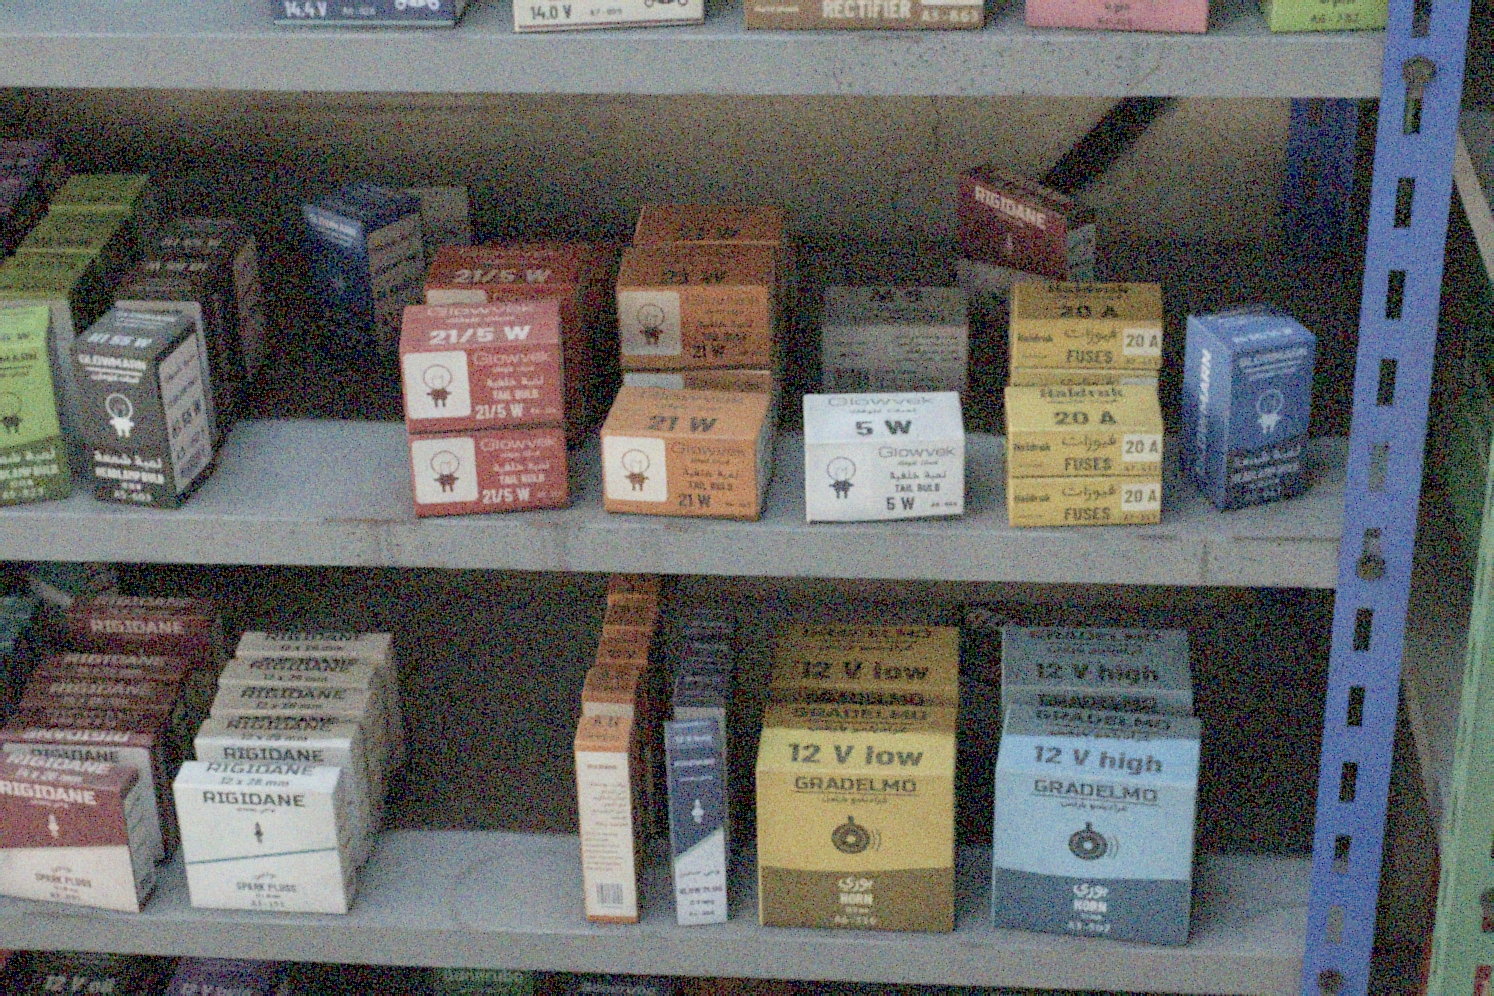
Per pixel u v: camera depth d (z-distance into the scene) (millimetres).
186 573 2031
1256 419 1481
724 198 1848
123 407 1512
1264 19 1368
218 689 1828
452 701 1873
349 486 1557
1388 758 1536
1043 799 1589
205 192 1879
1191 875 1609
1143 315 1516
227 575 2028
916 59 1365
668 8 1377
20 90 1855
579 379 1568
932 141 1815
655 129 1828
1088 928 1627
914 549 1501
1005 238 1681
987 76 1366
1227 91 1359
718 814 1613
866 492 1494
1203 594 1963
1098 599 1973
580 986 1872
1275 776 1769
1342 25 1348
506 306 1516
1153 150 1804
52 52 1405
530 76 1387
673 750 1588
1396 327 1409
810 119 1815
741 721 1842
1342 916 1642
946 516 1502
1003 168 1820
